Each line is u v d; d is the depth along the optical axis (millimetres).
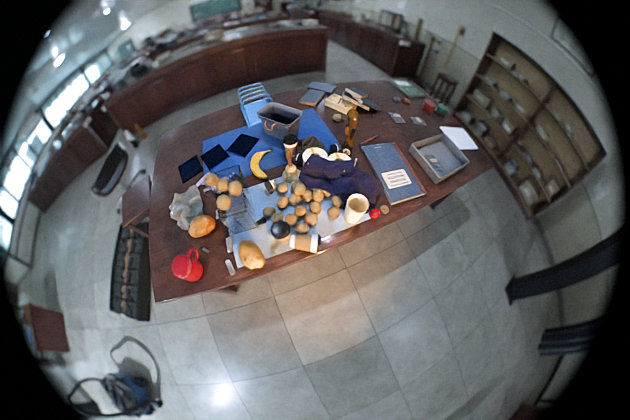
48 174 1157
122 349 860
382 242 1503
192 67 1959
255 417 786
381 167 826
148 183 1026
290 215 689
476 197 1732
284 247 675
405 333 1144
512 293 1116
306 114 1027
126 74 1595
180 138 966
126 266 1175
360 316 1231
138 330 1016
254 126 978
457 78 2205
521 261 1314
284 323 1207
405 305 1253
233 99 2484
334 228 711
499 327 1009
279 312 1245
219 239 685
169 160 882
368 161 860
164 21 4856
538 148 1251
